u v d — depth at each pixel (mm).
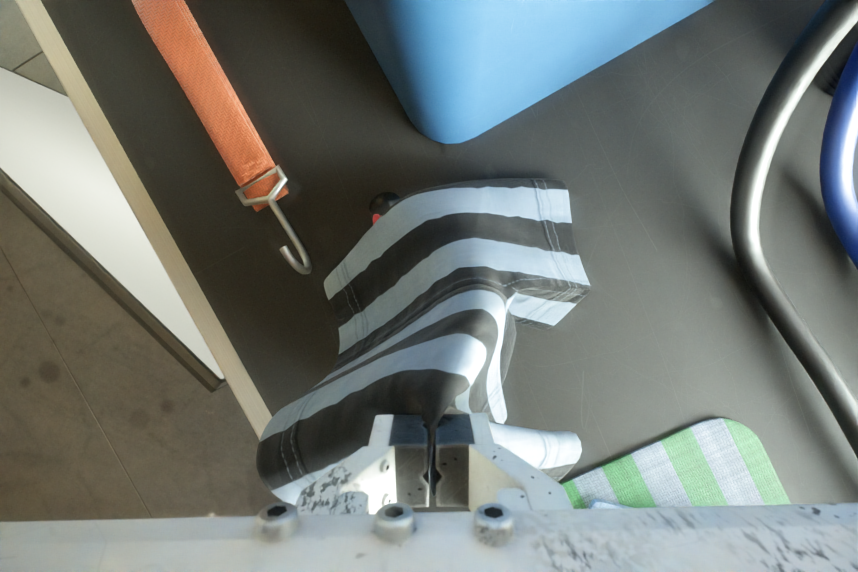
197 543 60
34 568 56
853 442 243
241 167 263
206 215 277
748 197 223
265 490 1282
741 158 214
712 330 260
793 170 253
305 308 276
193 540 60
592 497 267
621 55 256
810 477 260
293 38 268
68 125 958
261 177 264
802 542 59
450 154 265
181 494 1300
